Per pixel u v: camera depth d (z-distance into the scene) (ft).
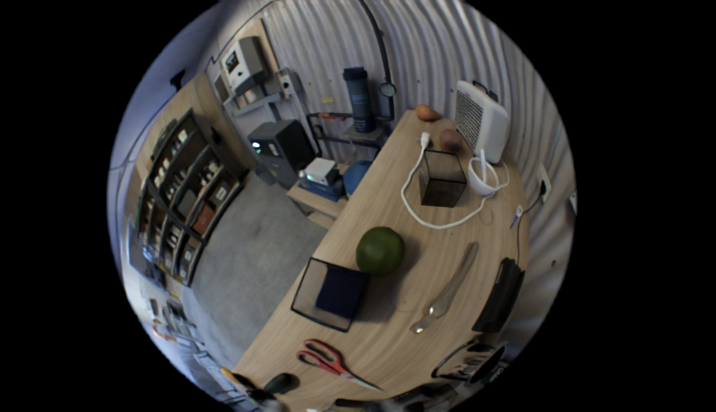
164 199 2.776
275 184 5.994
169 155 2.555
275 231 4.632
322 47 1.375
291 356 0.457
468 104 0.750
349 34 1.004
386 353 0.421
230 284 3.691
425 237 0.767
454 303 0.483
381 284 0.685
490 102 0.407
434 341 0.372
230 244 4.717
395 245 0.580
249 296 3.395
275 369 0.339
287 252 4.117
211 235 5.282
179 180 3.185
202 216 4.748
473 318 0.339
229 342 1.974
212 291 3.504
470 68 0.518
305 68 1.918
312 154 4.253
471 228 0.694
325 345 0.499
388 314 0.577
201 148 4.513
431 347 0.348
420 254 0.721
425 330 0.450
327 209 3.065
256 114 3.873
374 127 2.153
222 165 5.267
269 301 3.271
